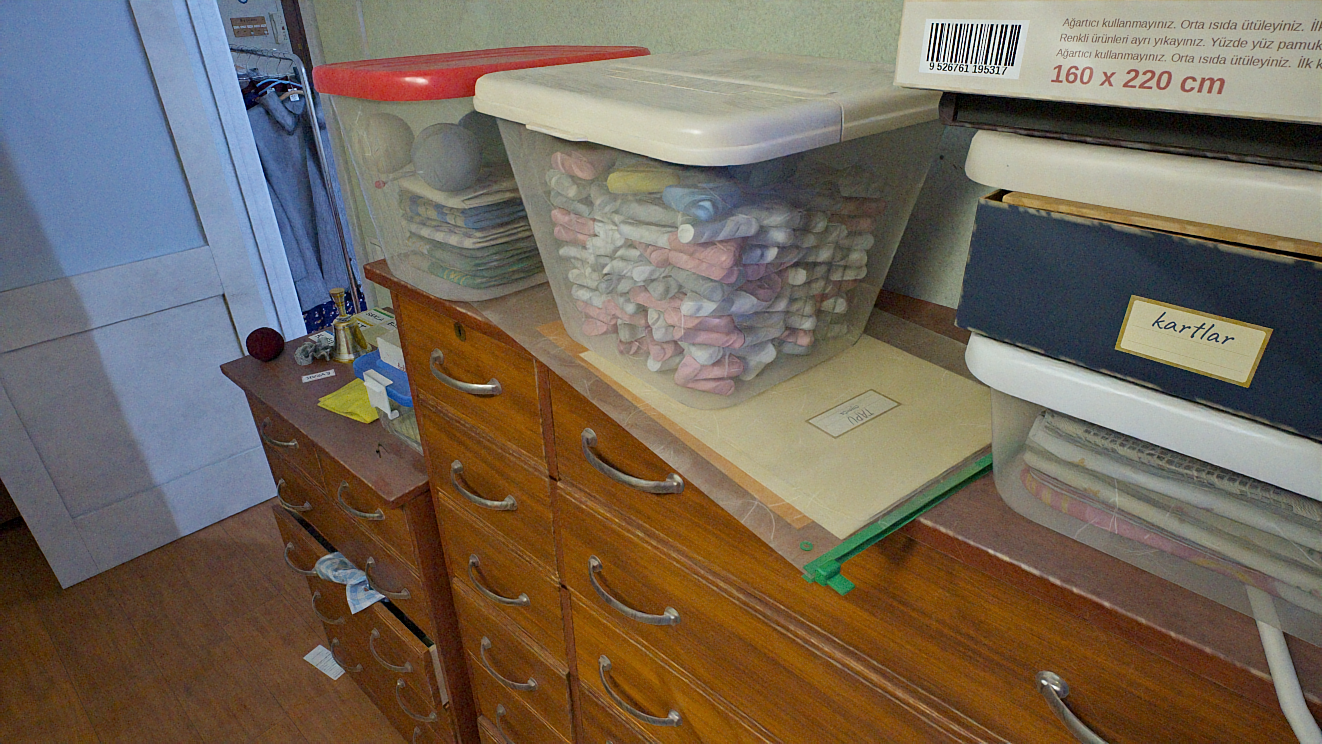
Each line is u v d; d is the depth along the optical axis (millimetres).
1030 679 564
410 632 1458
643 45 1053
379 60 935
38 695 2130
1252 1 317
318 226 2951
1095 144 417
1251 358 360
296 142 2736
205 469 2679
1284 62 316
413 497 1243
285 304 2728
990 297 447
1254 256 345
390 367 1297
